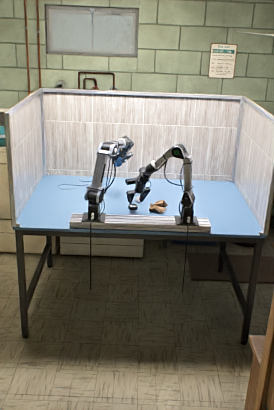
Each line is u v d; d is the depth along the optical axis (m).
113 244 3.721
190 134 3.258
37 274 3.085
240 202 2.993
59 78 4.051
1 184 3.528
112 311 3.091
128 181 2.631
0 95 4.113
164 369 2.593
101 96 3.158
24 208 2.758
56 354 2.674
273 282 3.504
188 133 3.255
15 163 2.527
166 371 2.579
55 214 2.692
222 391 2.454
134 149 3.298
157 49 3.957
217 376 2.558
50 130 3.245
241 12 3.837
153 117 3.213
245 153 3.062
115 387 2.451
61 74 4.038
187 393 2.432
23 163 2.716
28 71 3.976
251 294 2.685
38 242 3.722
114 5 3.828
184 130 3.247
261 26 3.875
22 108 2.643
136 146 3.289
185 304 3.202
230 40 3.919
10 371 2.531
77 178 3.316
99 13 3.894
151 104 3.179
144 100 3.169
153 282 3.456
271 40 3.916
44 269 3.571
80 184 3.198
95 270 3.588
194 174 3.368
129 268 3.638
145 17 3.859
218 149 3.299
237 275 3.587
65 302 3.168
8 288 3.303
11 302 3.142
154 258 3.808
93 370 2.564
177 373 2.568
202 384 2.496
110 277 3.499
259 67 3.998
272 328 1.062
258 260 2.602
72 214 2.609
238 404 2.375
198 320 3.036
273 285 3.483
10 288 3.304
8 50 3.970
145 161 3.331
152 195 3.051
